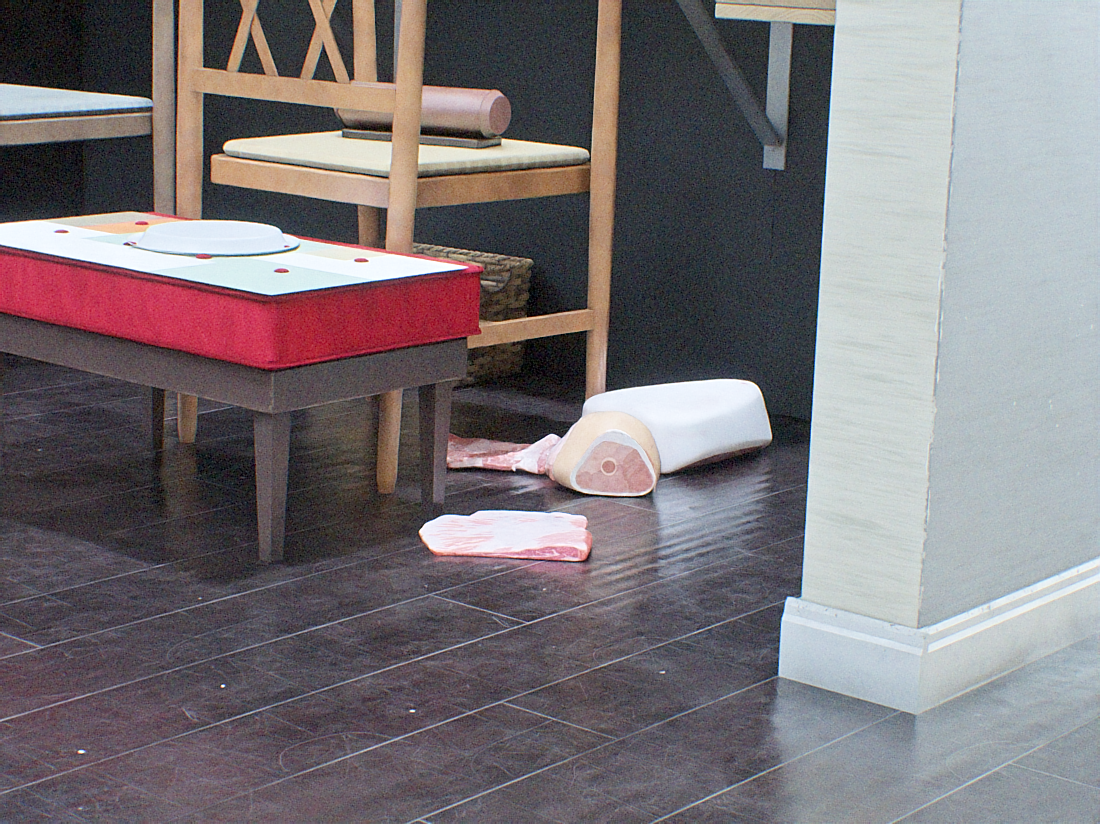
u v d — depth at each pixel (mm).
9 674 2390
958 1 2235
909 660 2361
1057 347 2501
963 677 2429
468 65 4083
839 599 2422
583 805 2092
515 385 3933
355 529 2990
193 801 2070
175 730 2245
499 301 3938
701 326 3834
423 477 3044
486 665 2470
